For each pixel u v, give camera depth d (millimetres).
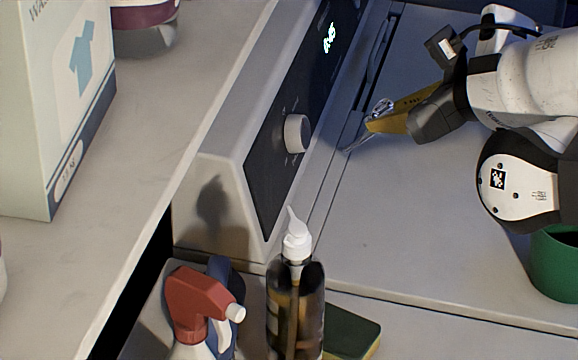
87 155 913
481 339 1377
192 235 1471
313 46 1654
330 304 1375
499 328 1391
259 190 1446
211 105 967
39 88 790
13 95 782
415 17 1939
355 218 1544
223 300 1084
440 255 1490
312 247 1499
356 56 1844
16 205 846
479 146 1668
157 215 870
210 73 1003
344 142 1671
